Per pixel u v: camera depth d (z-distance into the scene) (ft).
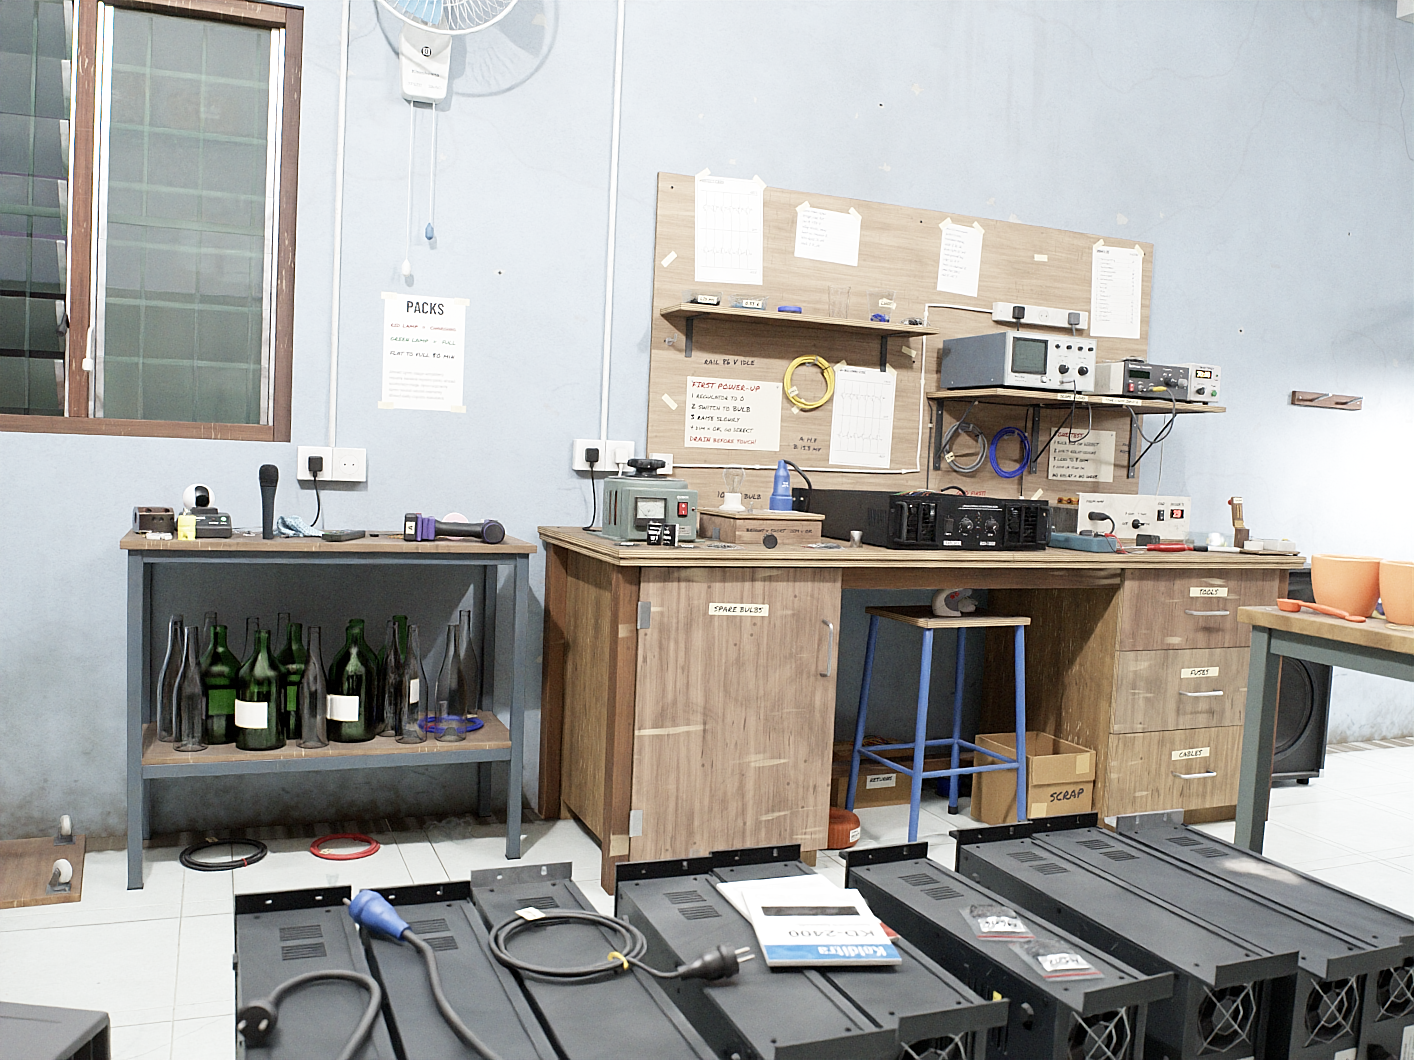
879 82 12.233
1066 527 12.868
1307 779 13.496
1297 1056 4.657
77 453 9.688
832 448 12.299
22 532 9.578
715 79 11.547
